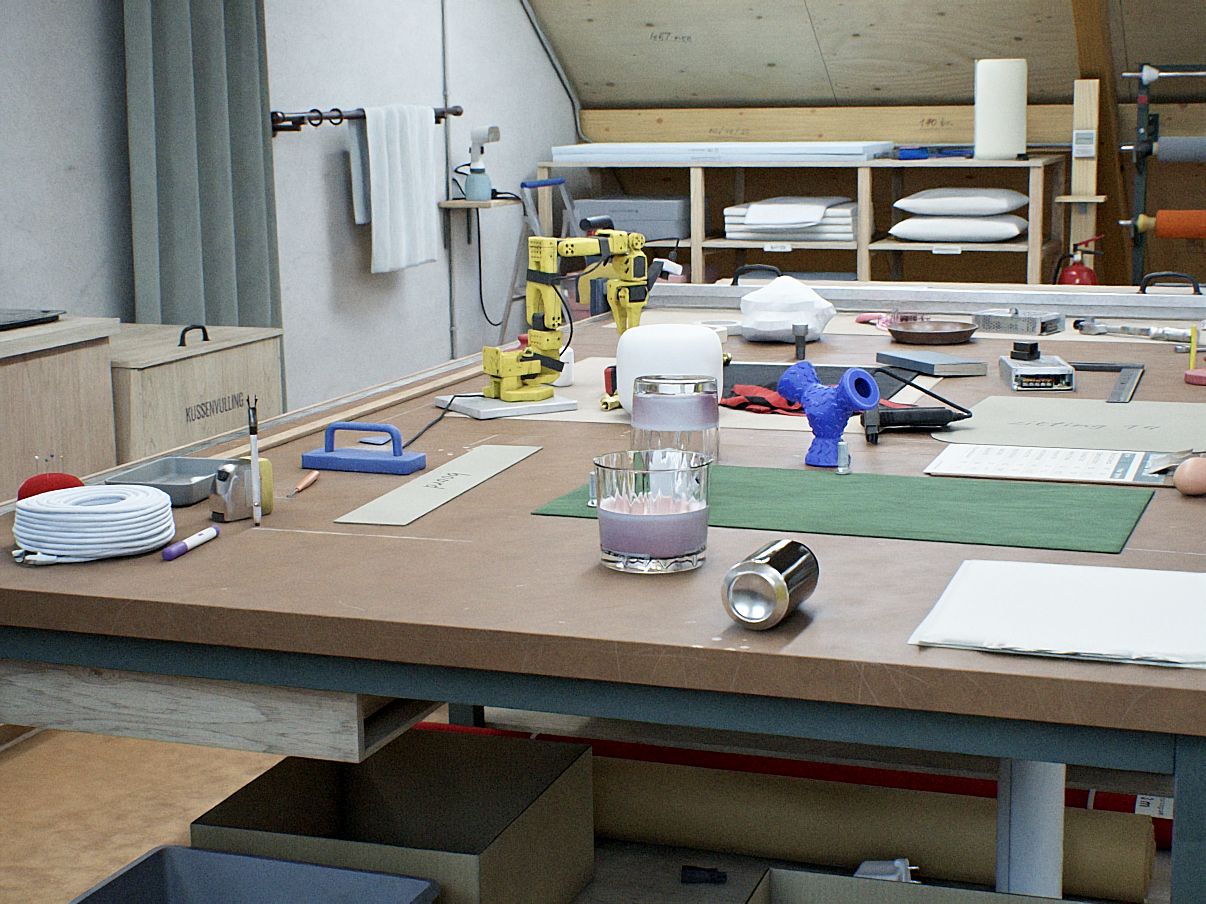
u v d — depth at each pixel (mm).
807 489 2484
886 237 8363
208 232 5875
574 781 2800
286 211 6539
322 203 6765
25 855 3756
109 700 2210
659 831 2975
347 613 1938
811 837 2889
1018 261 9442
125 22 5430
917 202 7847
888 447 2781
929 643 1800
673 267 3271
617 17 8339
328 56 6756
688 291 4432
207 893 2548
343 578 2078
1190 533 2227
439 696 1985
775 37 8253
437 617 1919
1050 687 1699
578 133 8938
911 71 8281
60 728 2239
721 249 8371
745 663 1792
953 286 4831
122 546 2169
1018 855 2567
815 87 8511
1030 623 1827
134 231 5522
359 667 2011
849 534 2240
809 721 1855
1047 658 1752
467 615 1924
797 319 3876
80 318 4545
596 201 8253
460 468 2661
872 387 2615
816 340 3959
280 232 6509
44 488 2384
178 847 2555
